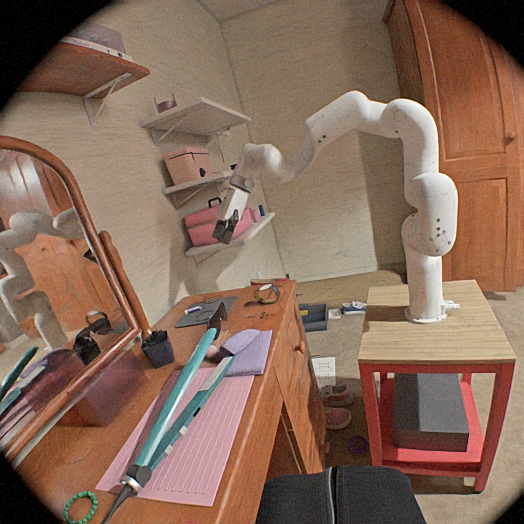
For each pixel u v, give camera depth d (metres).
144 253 0.931
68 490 0.367
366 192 2.345
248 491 0.408
